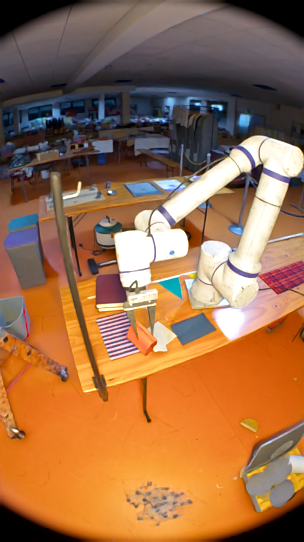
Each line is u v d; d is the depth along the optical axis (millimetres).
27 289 2493
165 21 1288
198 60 3533
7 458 1093
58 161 7536
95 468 1166
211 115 5089
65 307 1282
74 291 569
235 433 1371
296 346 1946
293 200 5126
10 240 2220
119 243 774
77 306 598
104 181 5415
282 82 3867
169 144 6786
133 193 2599
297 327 2128
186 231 3487
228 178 887
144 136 6517
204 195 895
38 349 1901
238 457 1218
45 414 1444
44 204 2428
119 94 15199
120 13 1387
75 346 1087
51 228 3592
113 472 1154
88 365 1010
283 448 1090
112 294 1286
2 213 4153
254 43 1905
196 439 1359
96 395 1620
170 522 859
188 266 1599
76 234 3438
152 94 15625
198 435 1382
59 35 1796
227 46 2310
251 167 881
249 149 846
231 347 1986
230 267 1039
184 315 1265
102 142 6195
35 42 1831
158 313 1273
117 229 2931
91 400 1583
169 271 1553
